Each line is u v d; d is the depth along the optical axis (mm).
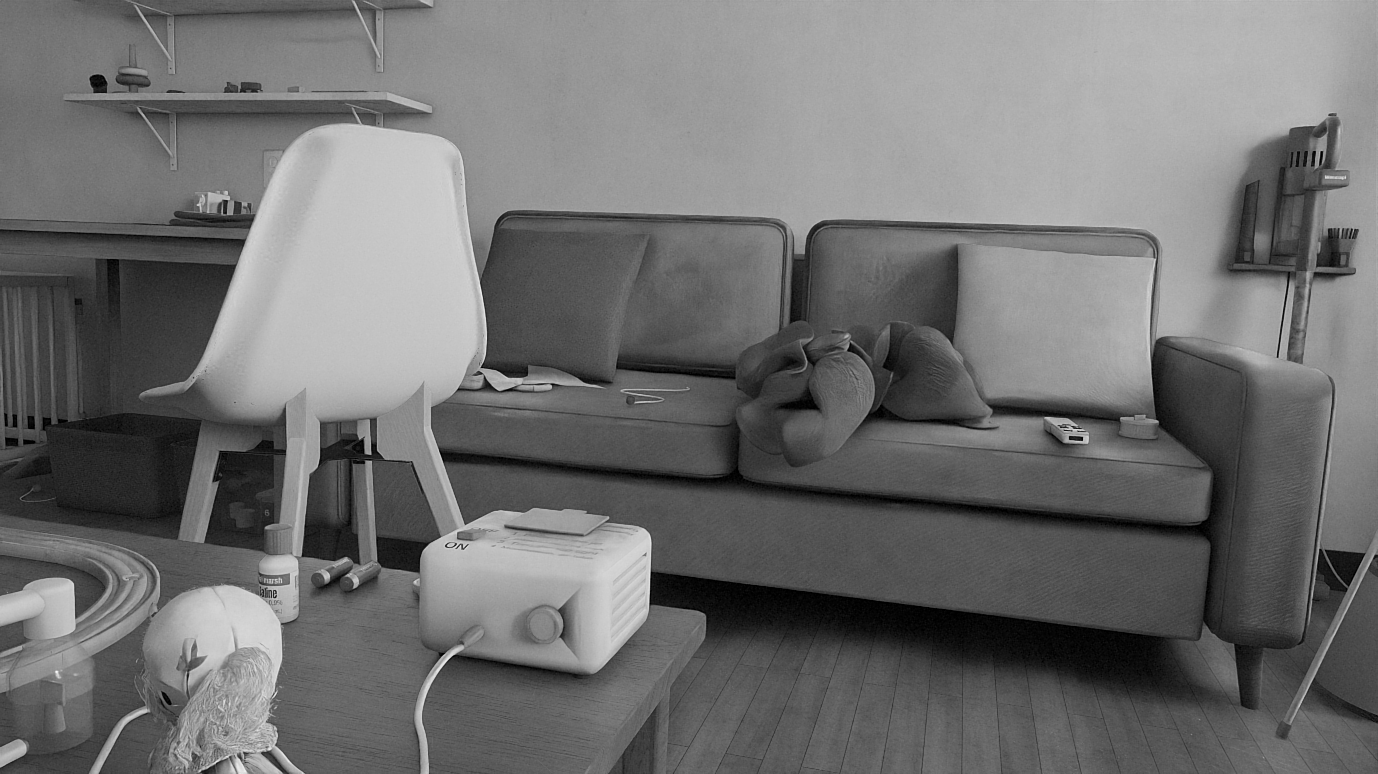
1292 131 2261
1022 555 1745
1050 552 1731
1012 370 2013
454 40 2873
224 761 440
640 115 2749
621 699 697
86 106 3242
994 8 2477
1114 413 1967
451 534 769
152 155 3194
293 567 811
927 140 2553
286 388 1448
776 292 2417
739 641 1924
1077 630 2063
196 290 3204
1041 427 1895
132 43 3169
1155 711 1690
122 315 3293
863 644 1936
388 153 1431
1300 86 2318
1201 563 1668
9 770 571
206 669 423
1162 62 2390
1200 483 1647
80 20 3212
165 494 2620
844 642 1942
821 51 2600
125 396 3325
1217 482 1682
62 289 3348
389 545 2452
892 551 1805
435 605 739
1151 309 2208
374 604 862
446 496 1619
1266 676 1862
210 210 3026
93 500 2635
